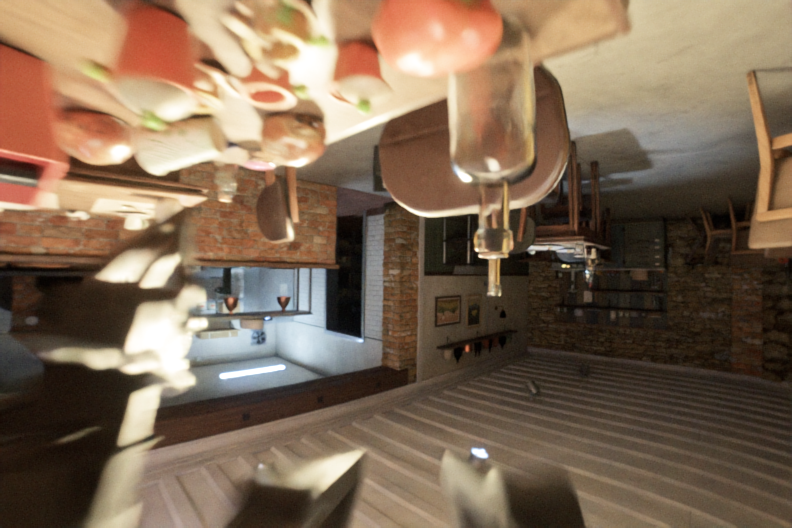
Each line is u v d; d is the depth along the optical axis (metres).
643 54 1.412
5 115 0.303
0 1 0.268
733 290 5.026
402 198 0.815
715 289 5.268
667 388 4.909
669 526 2.125
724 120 1.979
